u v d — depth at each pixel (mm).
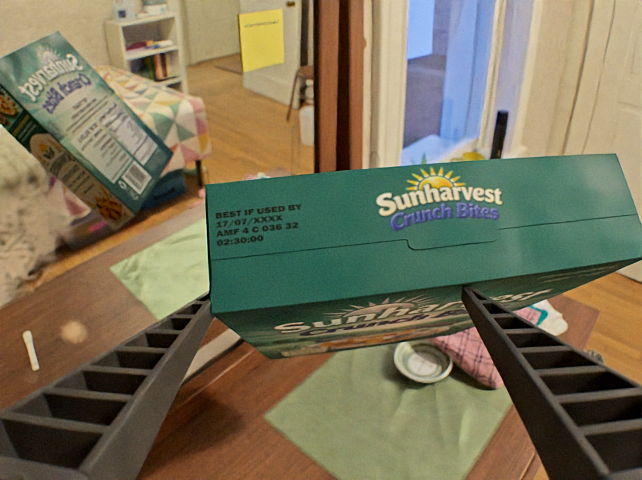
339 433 602
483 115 1556
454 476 535
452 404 633
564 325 740
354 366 705
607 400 92
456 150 1476
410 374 671
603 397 92
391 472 547
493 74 1481
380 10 715
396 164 958
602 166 187
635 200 1930
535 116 1766
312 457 571
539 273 170
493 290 195
